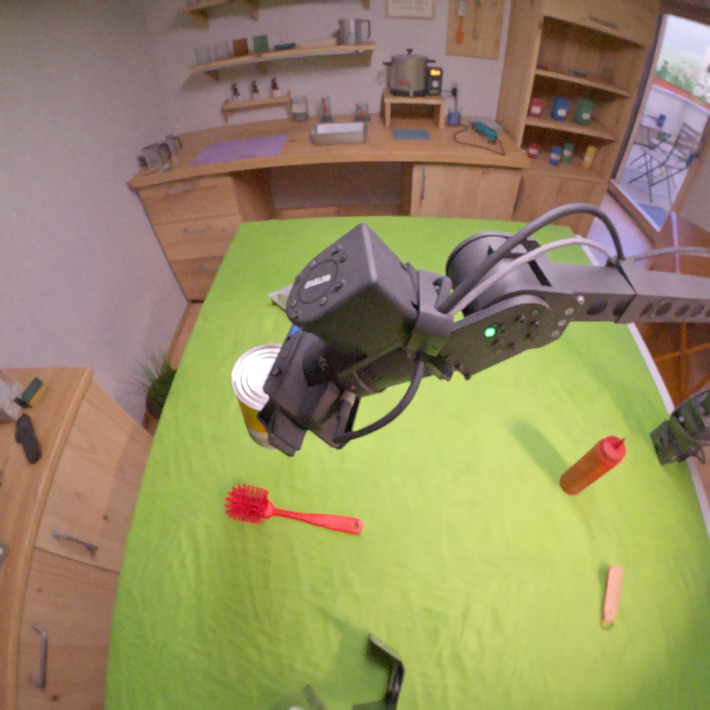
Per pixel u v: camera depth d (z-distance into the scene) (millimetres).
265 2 1210
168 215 1571
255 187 1800
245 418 364
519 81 1331
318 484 683
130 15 1029
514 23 1220
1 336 784
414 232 1183
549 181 1616
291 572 582
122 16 980
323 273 217
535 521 624
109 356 1356
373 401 794
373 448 727
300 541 616
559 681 441
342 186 2100
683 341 1313
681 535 567
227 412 780
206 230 1624
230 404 793
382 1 1239
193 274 1886
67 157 969
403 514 645
